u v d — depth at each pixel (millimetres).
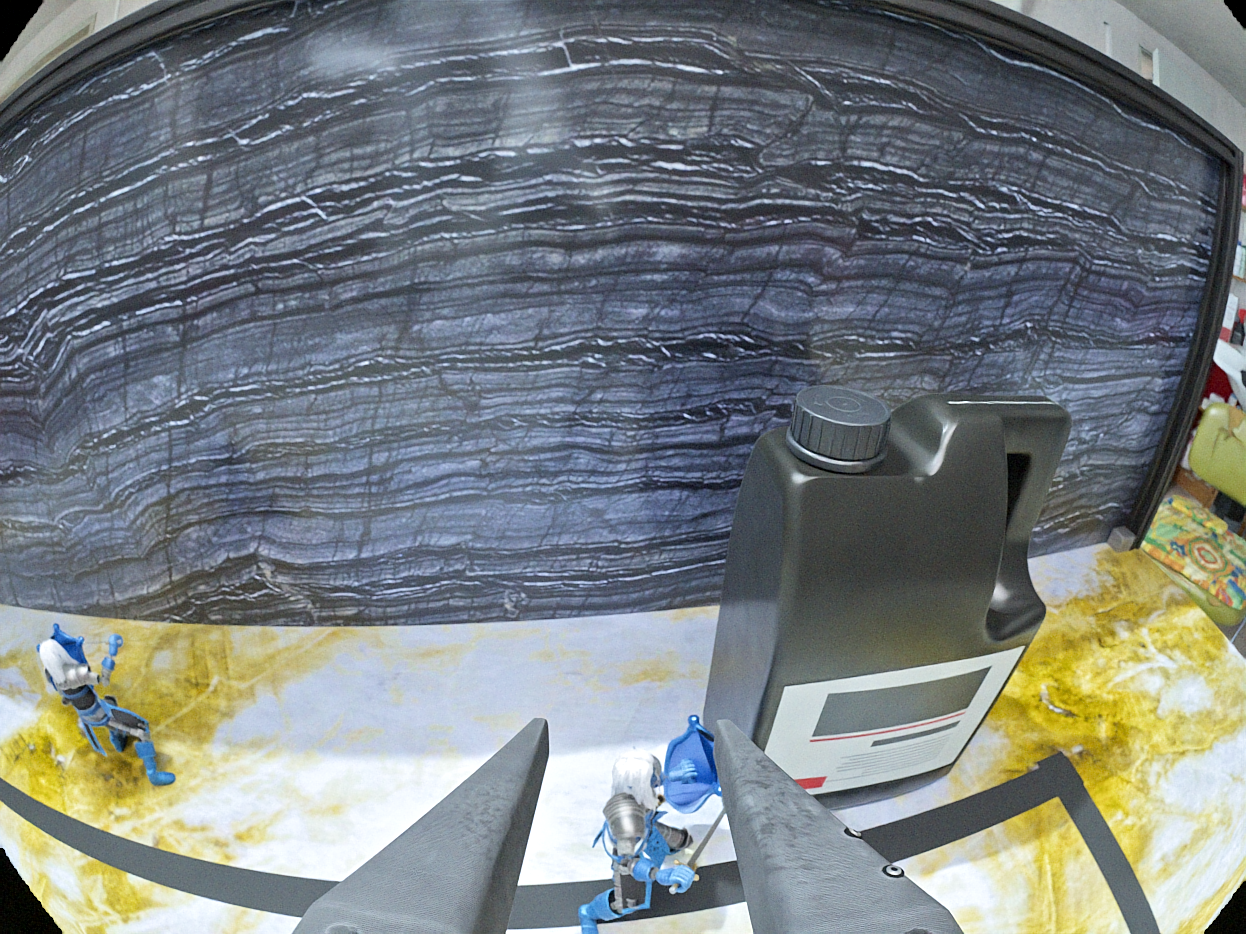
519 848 93
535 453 483
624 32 336
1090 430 567
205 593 506
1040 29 323
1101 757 392
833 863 74
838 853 77
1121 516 657
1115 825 327
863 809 389
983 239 441
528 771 110
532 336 435
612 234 406
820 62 359
